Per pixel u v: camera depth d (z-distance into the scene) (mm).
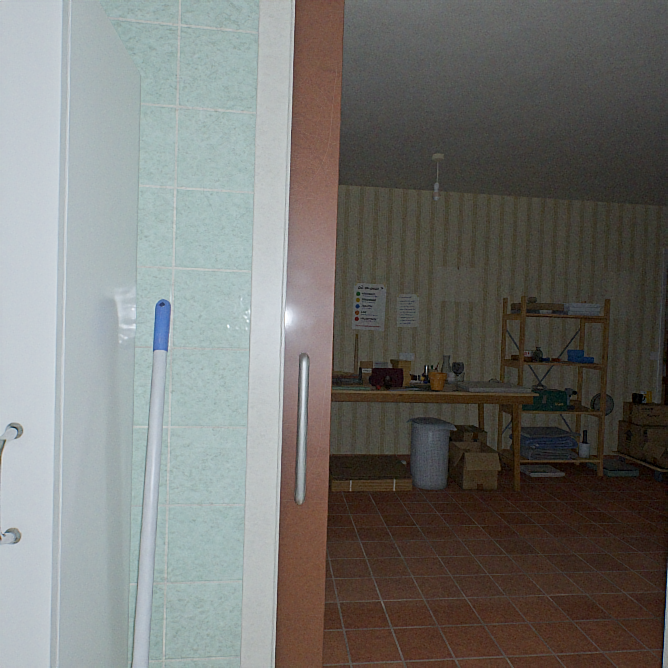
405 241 4420
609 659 1867
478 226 4493
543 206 4558
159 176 904
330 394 1068
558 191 4320
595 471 4388
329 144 1053
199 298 918
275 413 928
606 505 3532
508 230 4527
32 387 586
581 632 2029
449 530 3006
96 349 714
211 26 907
